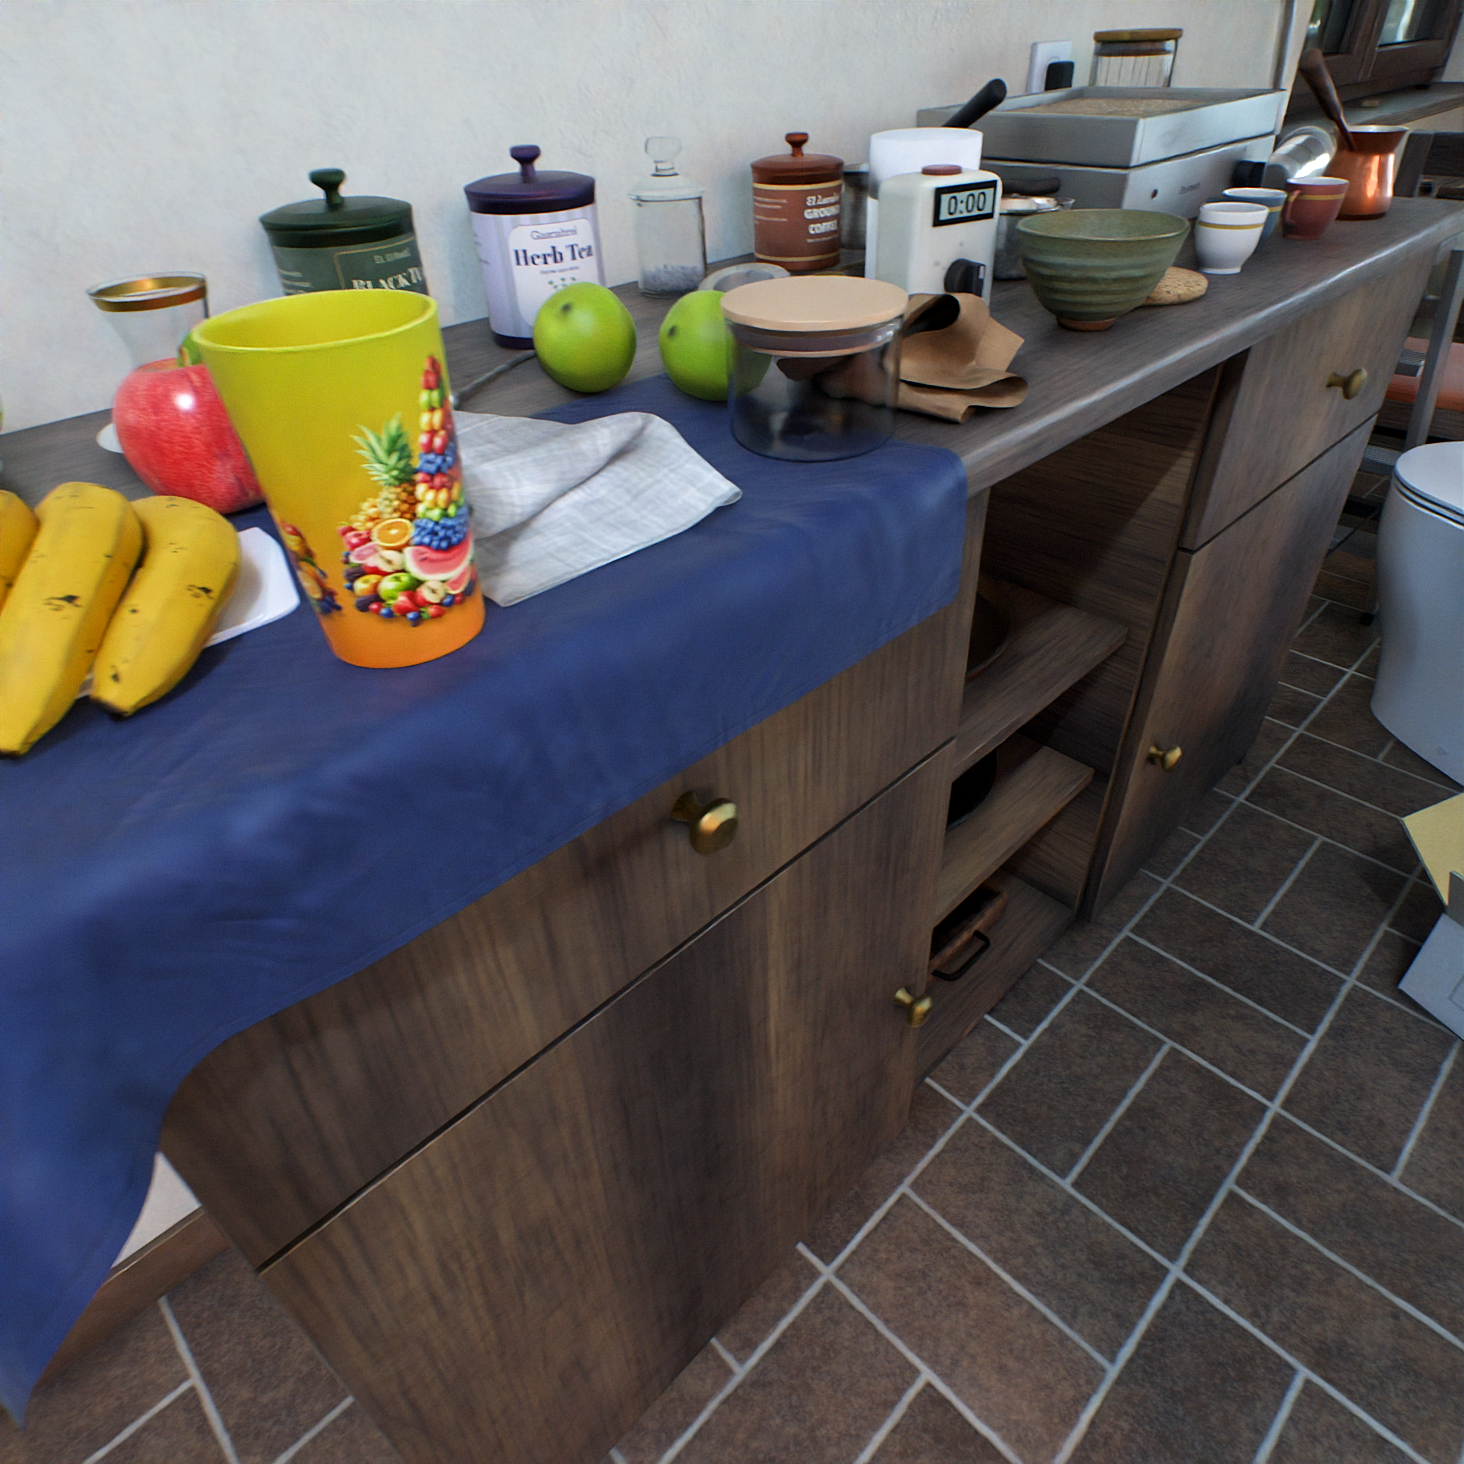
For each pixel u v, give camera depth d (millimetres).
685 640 423
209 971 326
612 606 407
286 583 435
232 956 328
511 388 666
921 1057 1108
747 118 956
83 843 300
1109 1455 895
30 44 571
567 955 493
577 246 709
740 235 1011
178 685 374
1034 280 709
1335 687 1862
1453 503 1481
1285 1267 1021
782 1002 700
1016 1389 940
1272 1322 979
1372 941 1364
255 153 674
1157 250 660
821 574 475
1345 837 1533
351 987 398
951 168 695
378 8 691
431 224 780
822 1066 809
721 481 484
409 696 358
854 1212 1084
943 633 640
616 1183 634
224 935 321
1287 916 1407
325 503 330
